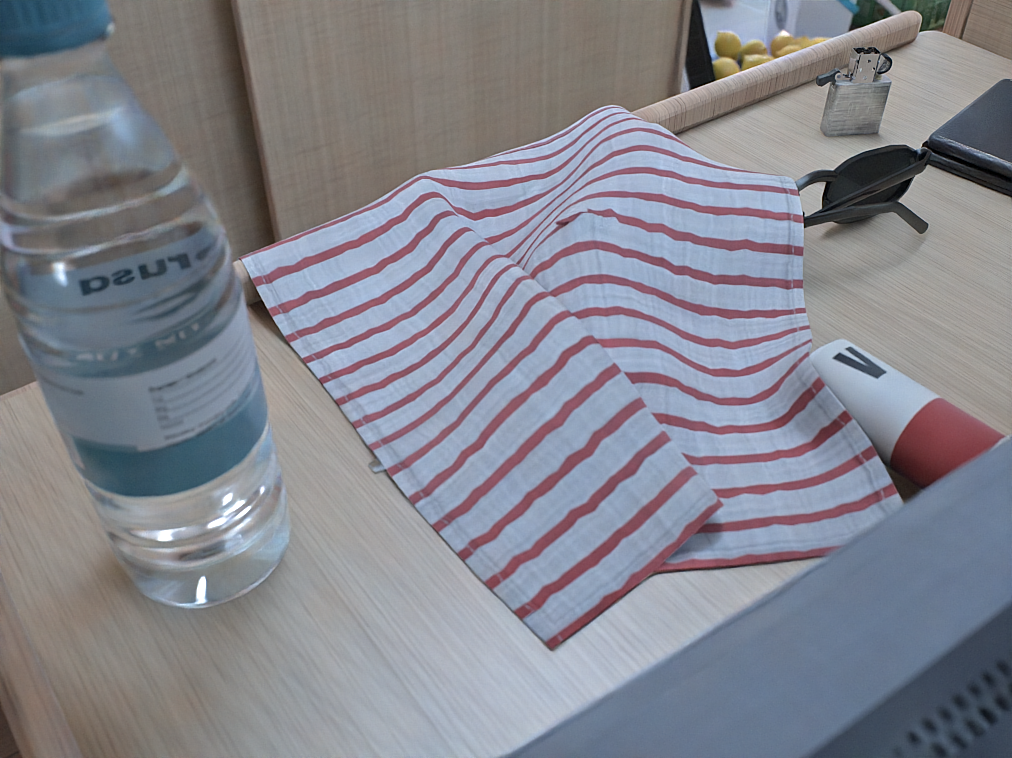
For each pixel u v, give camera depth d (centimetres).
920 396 37.6
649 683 20.3
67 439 29.8
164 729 31.5
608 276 42.6
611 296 42.1
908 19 68.0
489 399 39.7
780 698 18.8
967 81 65.5
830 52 64.4
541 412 38.6
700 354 43.6
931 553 21.6
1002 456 24.8
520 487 37.7
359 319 46.5
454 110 152.4
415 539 37.2
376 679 32.9
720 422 41.3
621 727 18.9
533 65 156.9
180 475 30.2
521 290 42.3
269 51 128.4
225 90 139.0
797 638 20.1
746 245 45.8
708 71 190.5
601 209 44.2
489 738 31.4
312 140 139.9
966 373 44.0
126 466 29.5
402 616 34.7
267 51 128.3
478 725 31.7
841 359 39.5
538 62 157.2
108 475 30.0
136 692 32.5
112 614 34.7
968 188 55.5
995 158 54.6
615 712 19.6
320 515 38.1
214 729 31.5
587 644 33.9
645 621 34.6
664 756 18.0
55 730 29.3
